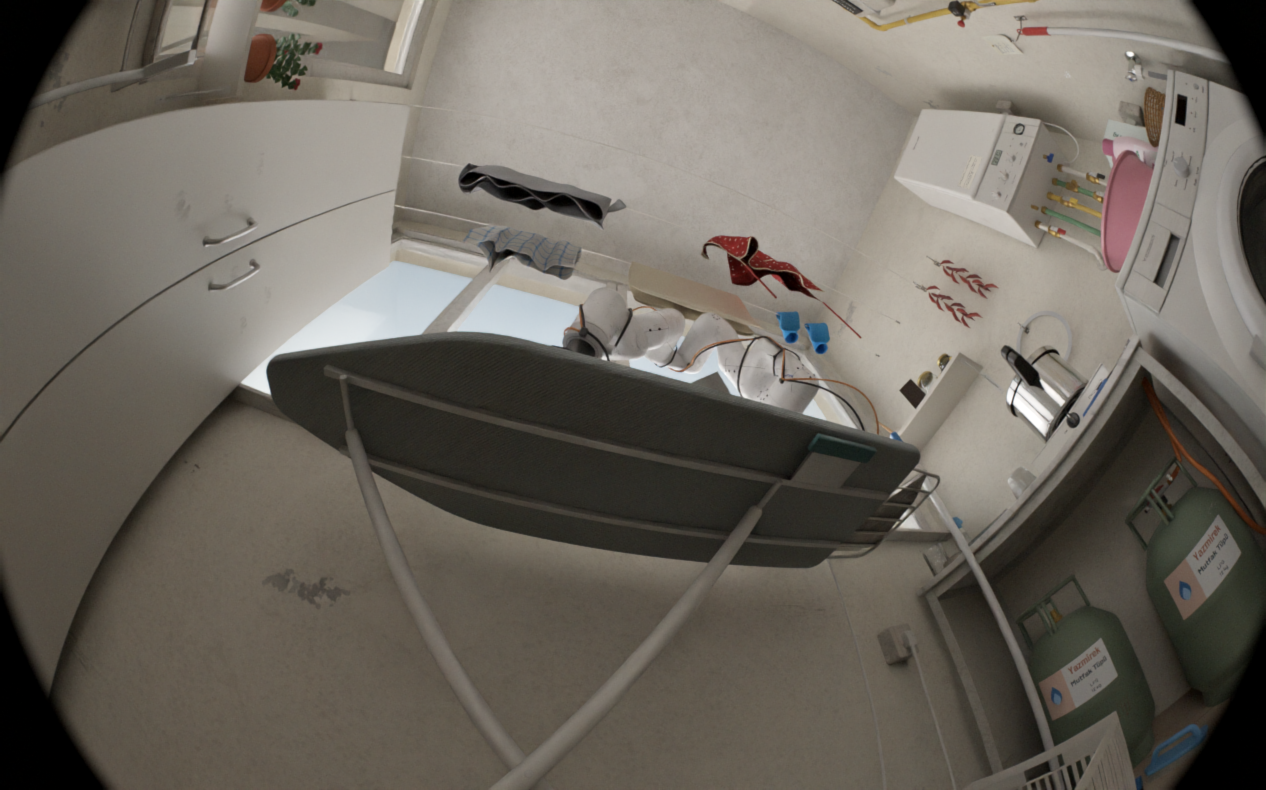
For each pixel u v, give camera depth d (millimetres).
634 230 1998
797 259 2110
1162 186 198
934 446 1299
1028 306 951
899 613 758
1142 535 389
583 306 677
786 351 853
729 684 543
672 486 548
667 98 1609
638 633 589
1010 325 1028
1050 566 671
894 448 538
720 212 1954
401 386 432
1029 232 873
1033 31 366
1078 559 582
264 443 569
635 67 1513
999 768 317
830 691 557
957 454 1178
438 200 1819
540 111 1613
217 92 361
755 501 580
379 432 473
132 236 211
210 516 396
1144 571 343
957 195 1058
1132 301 327
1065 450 513
